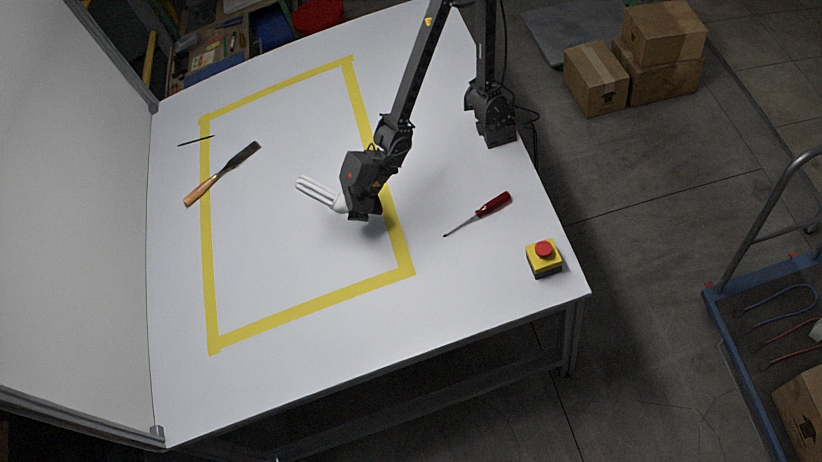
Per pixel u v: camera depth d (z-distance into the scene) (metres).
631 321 1.951
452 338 1.197
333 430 1.627
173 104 1.527
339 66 1.519
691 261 2.024
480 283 1.239
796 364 1.691
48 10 0.972
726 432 1.801
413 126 1.076
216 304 1.254
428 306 1.225
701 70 2.185
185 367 1.200
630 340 1.927
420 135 1.399
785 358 1.700
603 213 2.108
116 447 1.856
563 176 2.176
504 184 1.330
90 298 1.026
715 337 1.918
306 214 1.329
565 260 1.250
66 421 0.821
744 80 2.351
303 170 1.381
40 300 0.852
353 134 1.414
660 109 2.290
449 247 1.274
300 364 1.190
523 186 1.325
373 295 1.240
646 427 1.820
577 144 2.231
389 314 1.222
